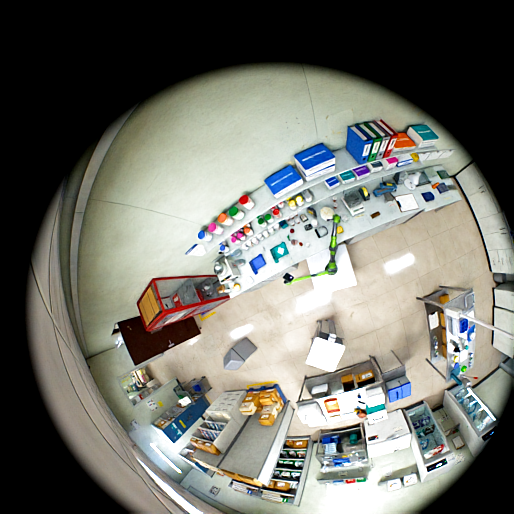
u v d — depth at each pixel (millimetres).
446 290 1649
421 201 1085
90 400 318
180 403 3272
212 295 2694
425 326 2091
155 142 300
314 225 1638
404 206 1202
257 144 594
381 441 2033
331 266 1583
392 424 2250
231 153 601
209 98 206
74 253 419
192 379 4433
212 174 708
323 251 1835
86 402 226
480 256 1240
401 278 2124
